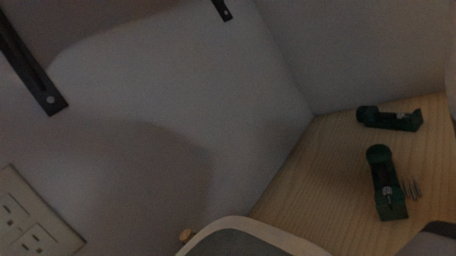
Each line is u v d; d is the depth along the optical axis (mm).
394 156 267
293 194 324
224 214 324
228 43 376
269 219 308
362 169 284
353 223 226
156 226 261
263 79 420
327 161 343
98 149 234
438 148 232
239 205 344
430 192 198
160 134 281
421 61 310
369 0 309
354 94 420
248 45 407
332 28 372
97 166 231
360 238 207
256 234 150
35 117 200
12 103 188
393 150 277
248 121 380
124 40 267
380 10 308
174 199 280
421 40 294
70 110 221
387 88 371
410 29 296
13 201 175
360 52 366
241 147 363
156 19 298
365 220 220
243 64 392
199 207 301
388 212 198
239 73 383
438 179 203
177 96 303
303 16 391
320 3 359
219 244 161
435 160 223
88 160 226
